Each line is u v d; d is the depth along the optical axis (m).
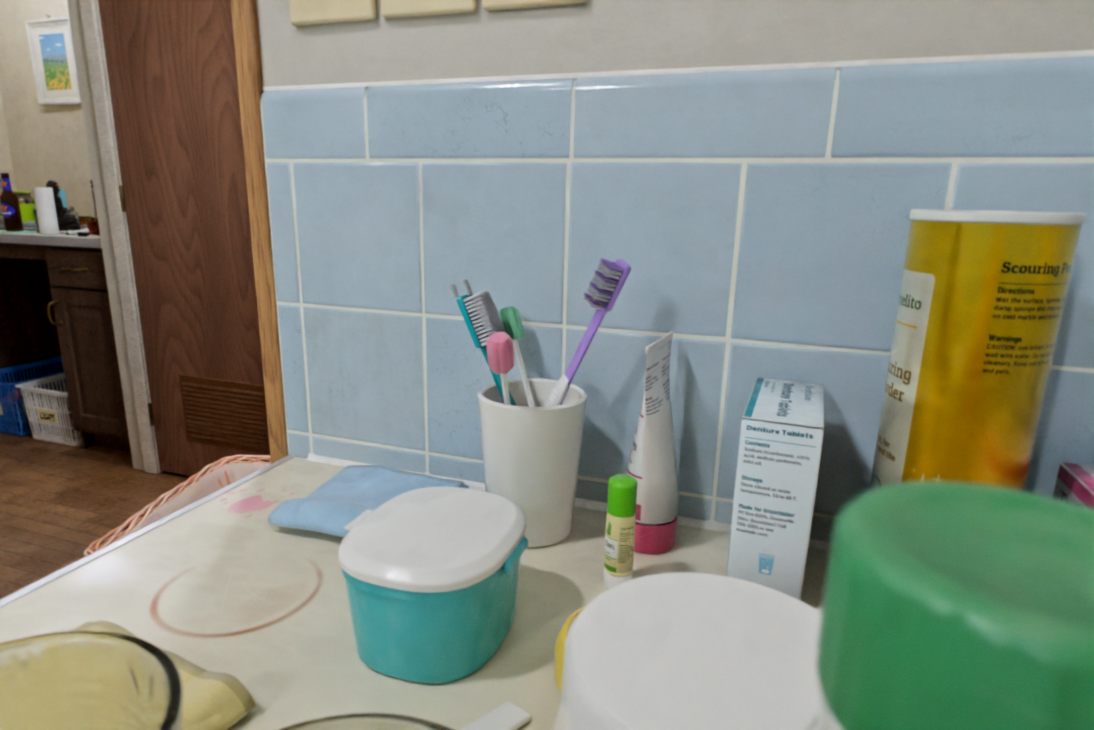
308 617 0.361
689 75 0.408
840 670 0.064
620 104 0.424
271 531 0.451
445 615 0.299
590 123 0.433
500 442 0.416
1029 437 0.329
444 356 0.509
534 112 0.443
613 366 0.465
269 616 0.361
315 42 0.490
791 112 0.392
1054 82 0.348
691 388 0.450
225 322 2.389
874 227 0.392
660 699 0.157
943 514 0.069
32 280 3.322
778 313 0.421
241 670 0.320
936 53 0.367
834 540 0.067
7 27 3.329
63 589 0.382
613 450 0.480
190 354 2.481
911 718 0.056
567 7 0.426
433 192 0.481
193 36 2.159
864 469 0.425
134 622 0.354
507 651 0.336
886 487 0.074
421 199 0.486
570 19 0.427
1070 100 0.348
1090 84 0.344
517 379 0.466
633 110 0.422
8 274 3.217
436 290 0.498
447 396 0.516
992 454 0.326
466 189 0.472
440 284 0.496
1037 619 0.051
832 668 0.065
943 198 0.377
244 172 2.214
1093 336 0.368
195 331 2.447
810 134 0.392
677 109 0.413
